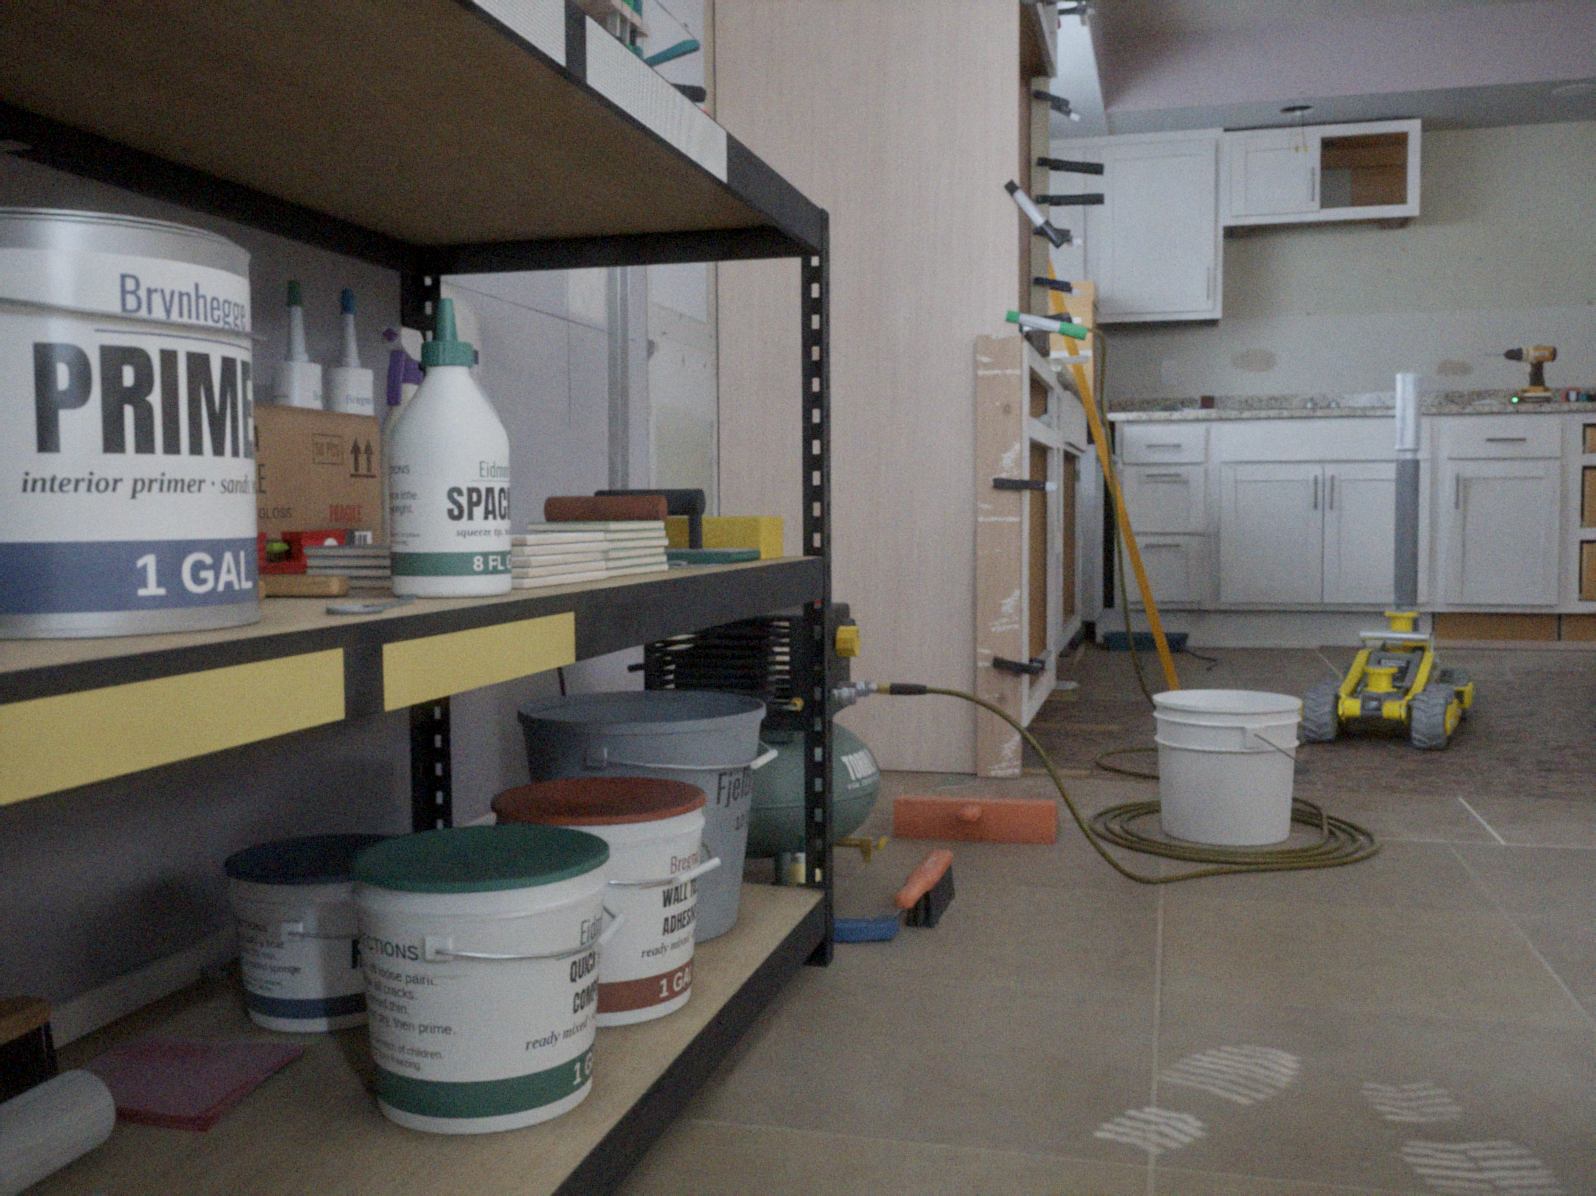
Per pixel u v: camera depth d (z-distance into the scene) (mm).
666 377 2898
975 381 3073
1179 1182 1229
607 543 1235
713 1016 1381
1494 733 3623
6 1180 991
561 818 1322
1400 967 1796
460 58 1126
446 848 1220
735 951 1582
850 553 3162
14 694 543
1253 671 5039
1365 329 6323
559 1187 1032
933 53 3054
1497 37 5514
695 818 1396
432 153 1422
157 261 695
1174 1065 1486
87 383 678
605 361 2588
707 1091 1429
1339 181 6314
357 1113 1162
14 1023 1168
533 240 1876
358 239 1773
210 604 725
